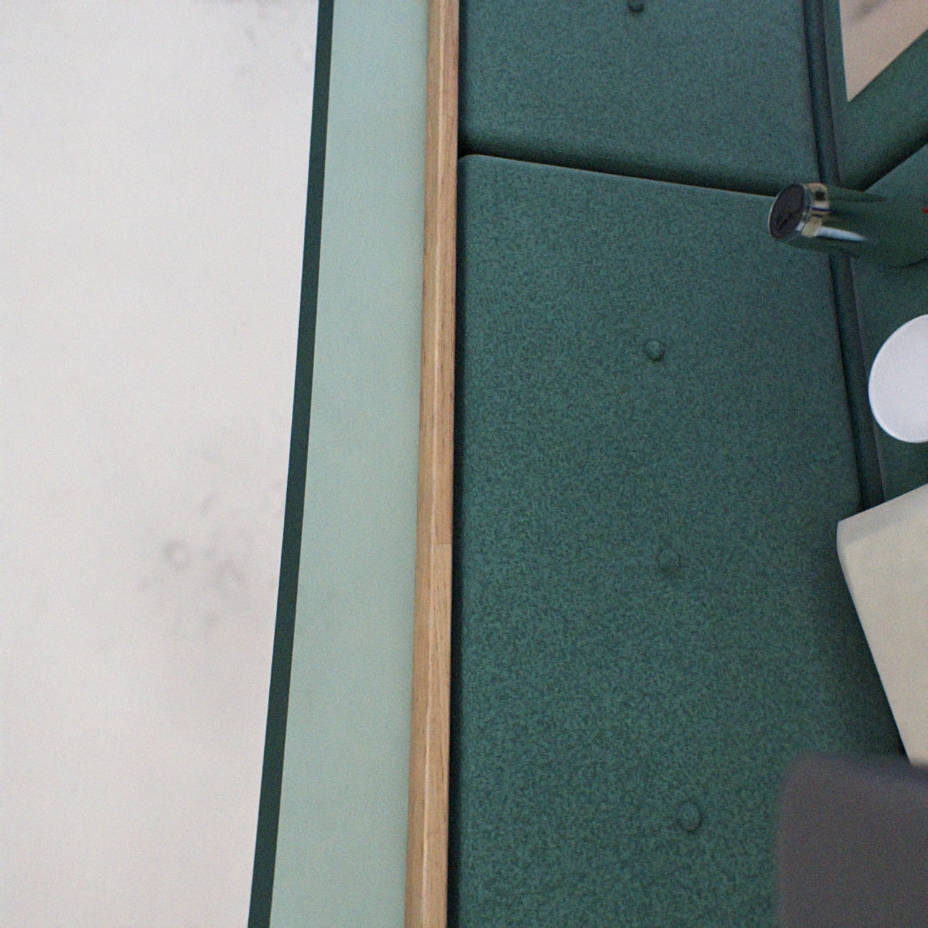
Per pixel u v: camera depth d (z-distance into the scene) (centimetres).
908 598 65.0
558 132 83.7
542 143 83.2
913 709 64.4
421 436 75.4
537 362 75.7
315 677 68.2
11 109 73.5
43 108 74.4
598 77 87.0
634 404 76.8
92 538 65.8
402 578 72.8
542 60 85.8
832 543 77.4
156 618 65.6
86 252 72.0
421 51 89.8
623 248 81.6
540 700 66.8
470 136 81.8
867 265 85.1
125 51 78.5
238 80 81.6
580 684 67.9
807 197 71.8
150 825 61.8
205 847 62.5
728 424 78.6
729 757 69.2
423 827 61.5
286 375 74.6
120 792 61.7
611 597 70.7
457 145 82.8
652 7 91.4
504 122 82.5
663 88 88.6
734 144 88.7
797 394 81.4
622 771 66.7
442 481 69.2
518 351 75.5
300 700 67.3
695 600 72.5
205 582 67.5
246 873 62.9
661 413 77.2
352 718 68.2
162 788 62.6
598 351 77.5
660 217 83.7
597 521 72.5
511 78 84.2
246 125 80.5
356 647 69.9
